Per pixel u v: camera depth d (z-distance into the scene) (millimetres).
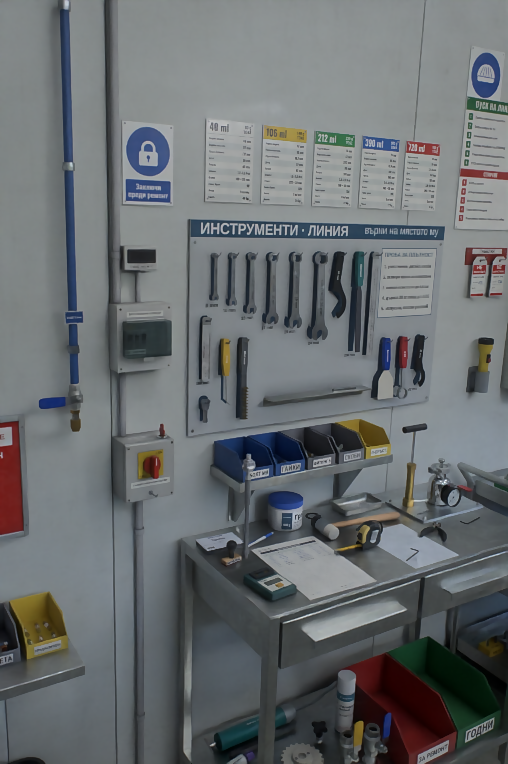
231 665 2298
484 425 2701
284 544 2040
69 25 1582
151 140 1780
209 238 1913
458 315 2497
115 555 1987
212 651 2245
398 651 2514
